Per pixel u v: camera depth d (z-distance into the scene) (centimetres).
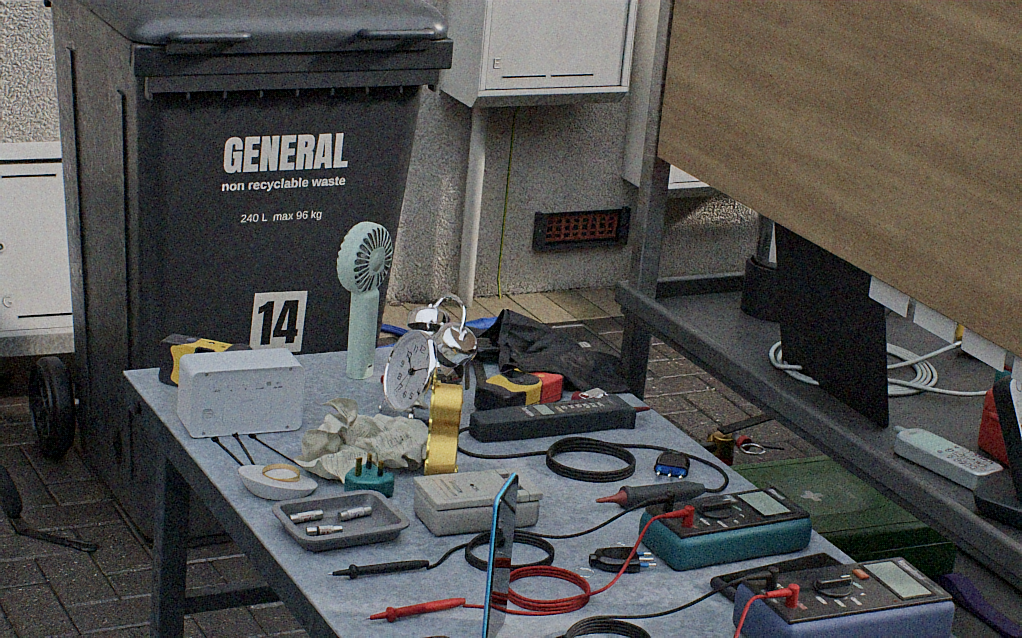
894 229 237.6
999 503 231.4
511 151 536.6
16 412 452.3
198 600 274.4
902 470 237.4
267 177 375.7
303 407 260.7
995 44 220.3
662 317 280.4
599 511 240.2
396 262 534.9
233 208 375.2
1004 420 230.9
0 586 379.6
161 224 370.4
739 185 264.8
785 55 254.0
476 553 227.3
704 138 271.2
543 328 283.1
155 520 269.9
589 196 554.6
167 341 261.7
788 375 269.5
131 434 394.7
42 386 432.3
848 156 244.3
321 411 260.1
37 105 479.8
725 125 266.6
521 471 238.2
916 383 269.4
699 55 270.8
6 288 448.7
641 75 543.6
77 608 374.3
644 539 231.5
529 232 549.9
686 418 484.0
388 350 281.7
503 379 266.8
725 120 266.6
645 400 492.1
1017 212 219.1
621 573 222.4
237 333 385.5
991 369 278.5
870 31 238.9
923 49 230.8
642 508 242.0
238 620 375.7
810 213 251.7
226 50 359.5
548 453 250.8
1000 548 222.8
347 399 248.6
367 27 370.2
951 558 297.7
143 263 374.4
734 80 264.1
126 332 386.9
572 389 274.6
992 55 220.8
